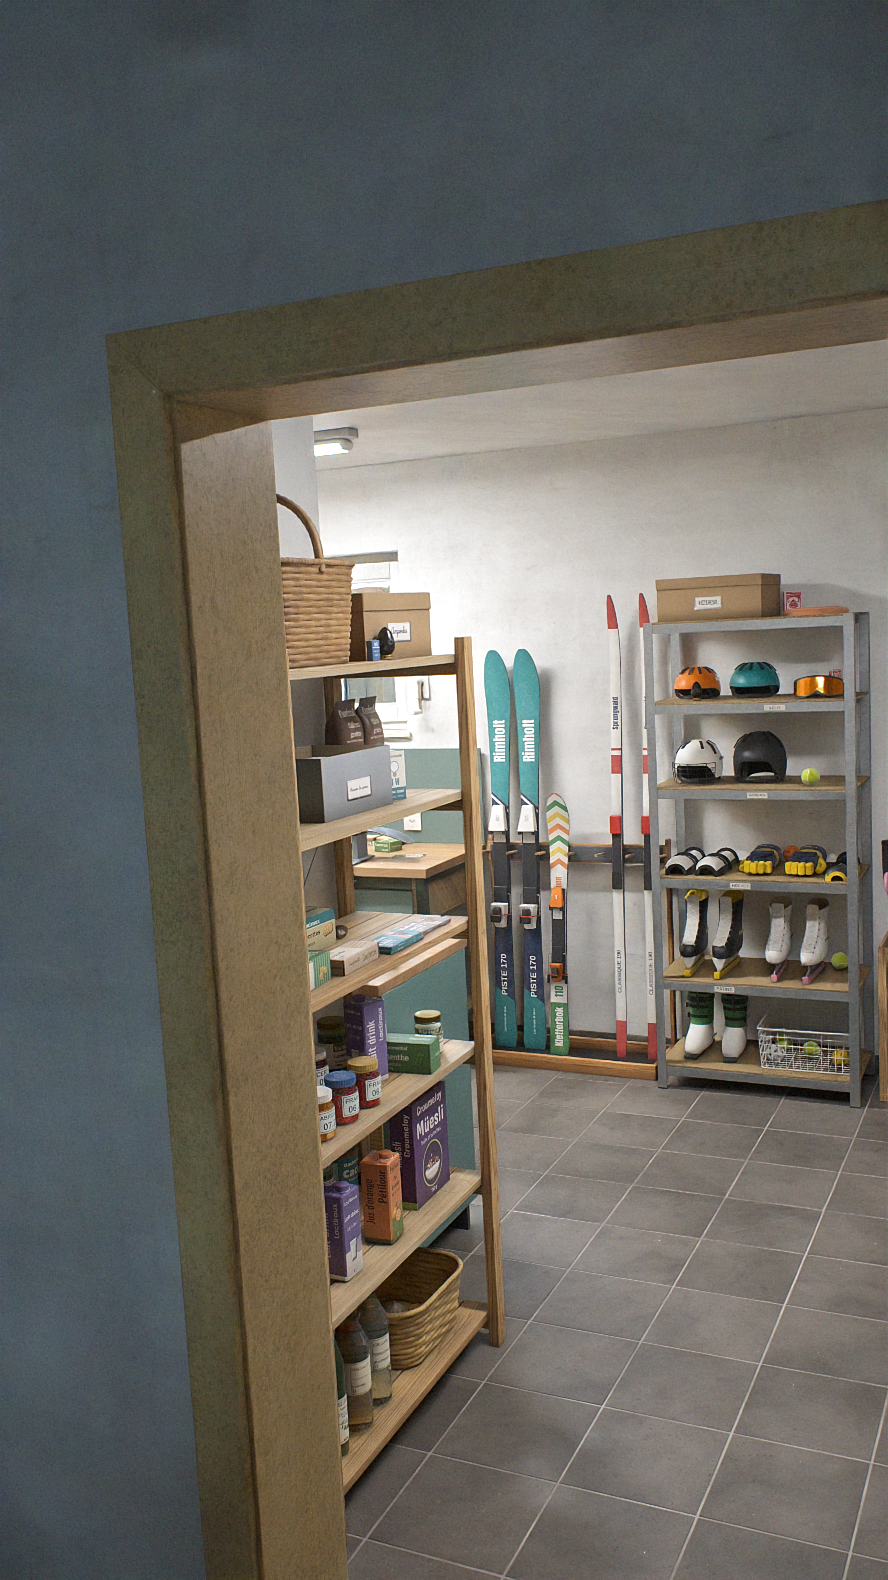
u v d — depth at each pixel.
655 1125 4.857
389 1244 3.035
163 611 1.198
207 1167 1.263
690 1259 3.835
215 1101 1.249
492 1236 3.382
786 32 0.930
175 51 1.132
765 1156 4.530
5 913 1.345
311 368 1.104
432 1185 3.275
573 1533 2.711
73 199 1.195
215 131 1.126
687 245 0.964
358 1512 2.810
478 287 1.034
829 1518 2.716
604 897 5.671
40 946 1.331
